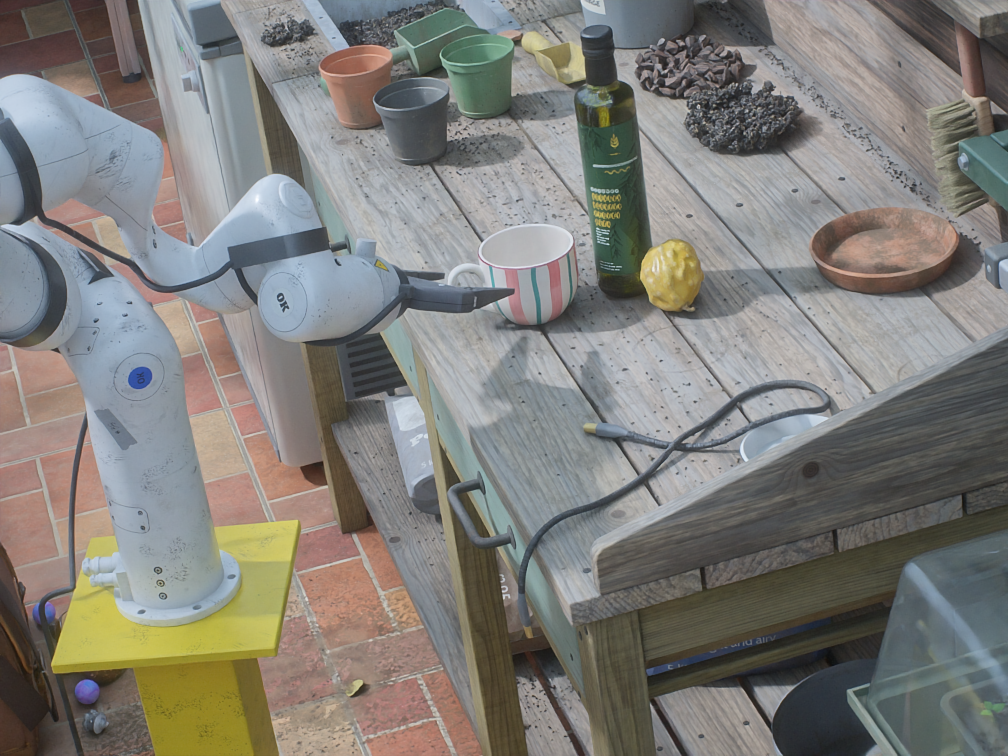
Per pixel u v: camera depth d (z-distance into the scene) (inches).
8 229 89.55
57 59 234.04
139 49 233.30
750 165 112.84
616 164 100.22
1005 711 80.47
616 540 84.61
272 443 163.96
